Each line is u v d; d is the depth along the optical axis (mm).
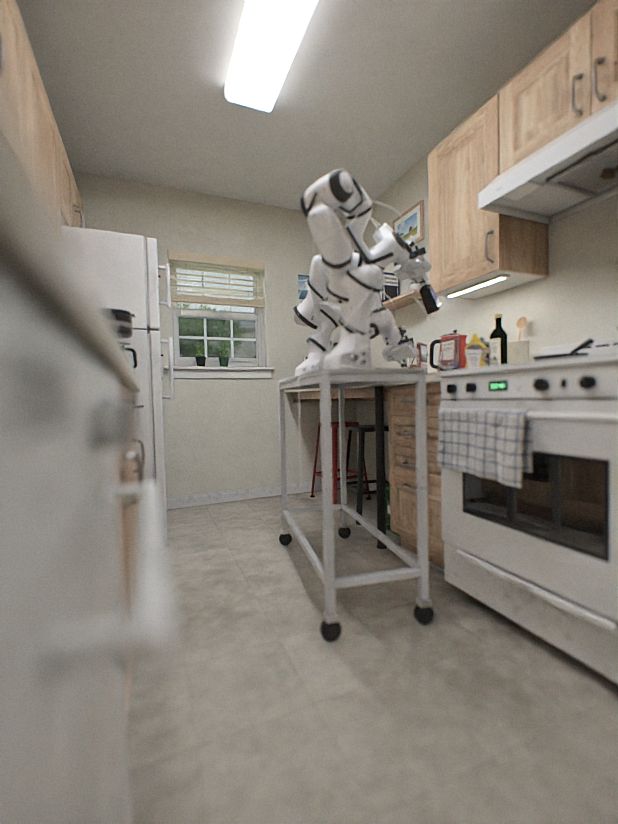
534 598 1236
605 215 1601
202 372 3030
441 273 2054
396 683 1102
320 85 2003
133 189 2828
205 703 1046
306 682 1114
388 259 1634
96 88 1987
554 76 1455
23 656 164
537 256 1800
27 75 1356
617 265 1567
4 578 125
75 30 1676
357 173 2798
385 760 869
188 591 1666
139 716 1008
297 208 3290
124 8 1588
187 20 1644
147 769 862
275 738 933
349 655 1226
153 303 2016
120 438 333
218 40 1739
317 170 2749
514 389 1271
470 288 1965
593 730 933
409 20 1668
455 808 765
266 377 3230
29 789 165
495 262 1727
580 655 1108
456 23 1687
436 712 998
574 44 1384
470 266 1861
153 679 1142
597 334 1646
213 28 1682
